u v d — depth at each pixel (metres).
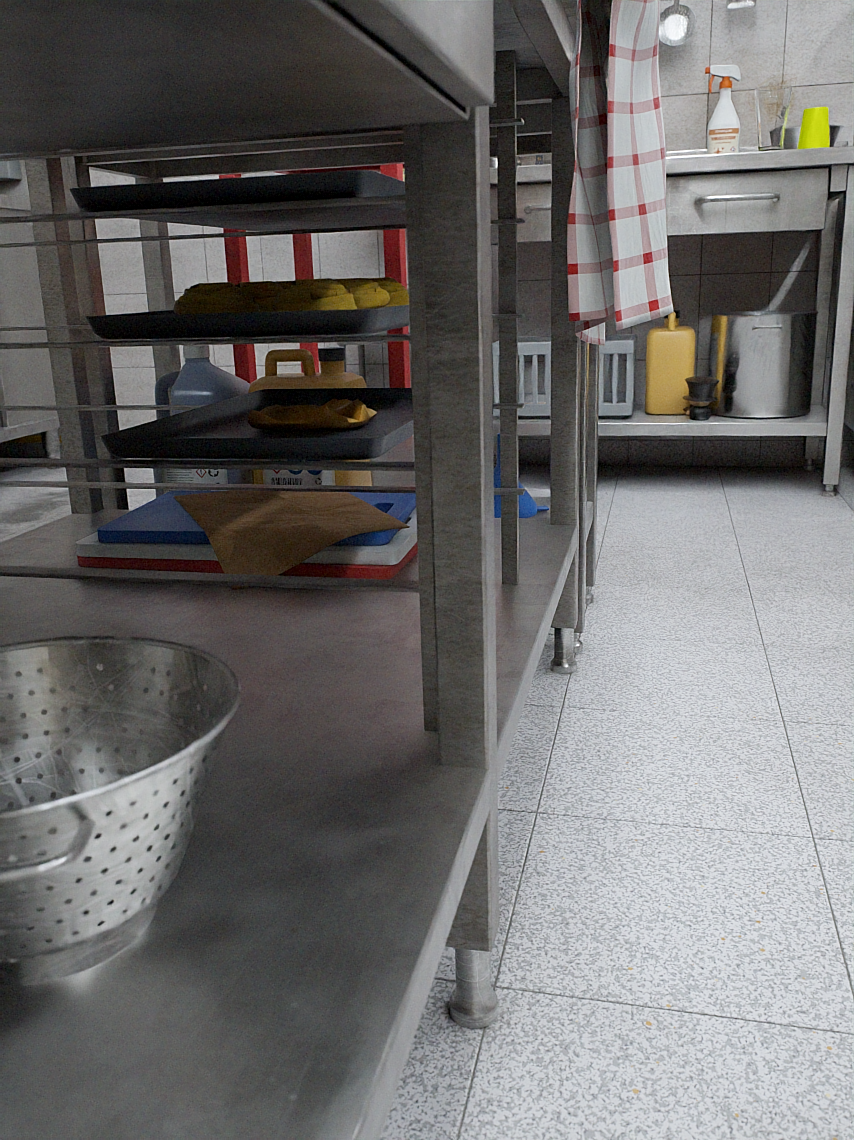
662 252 0.976
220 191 0.771
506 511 1.191
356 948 0.561
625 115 0.918
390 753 0.791
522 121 1.054
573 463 1.467
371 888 0.616
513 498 1.185
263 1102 0.457
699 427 2.727
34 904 0.494
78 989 0.536
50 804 0.457
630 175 0.938
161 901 0.610
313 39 0.405
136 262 3.447
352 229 1.119
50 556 1.419
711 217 2.575
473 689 0.745
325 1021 0.506
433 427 0.696
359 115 0.593
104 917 0.525
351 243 3.257
